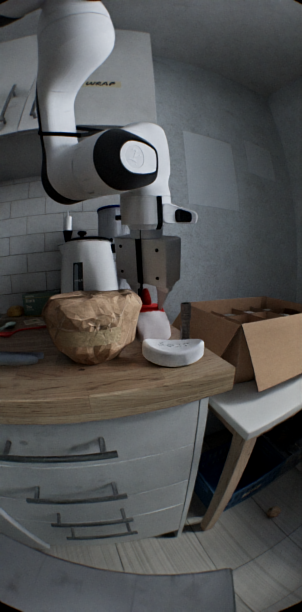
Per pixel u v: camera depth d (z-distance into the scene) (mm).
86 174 217
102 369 290
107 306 266
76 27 63
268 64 519
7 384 226
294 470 688
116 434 285
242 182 930
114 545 417
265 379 410
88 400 221
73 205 720
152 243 331
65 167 228
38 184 660
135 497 329
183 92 747
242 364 481
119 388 241
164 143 268
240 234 968
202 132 822
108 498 259
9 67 240
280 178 1011
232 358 495
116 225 588
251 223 981
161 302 399
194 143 820
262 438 847
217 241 934
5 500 238
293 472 677
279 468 649
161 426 306
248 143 909
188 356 288
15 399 197
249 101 867
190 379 258
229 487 401
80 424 265
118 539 364
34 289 728
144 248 345
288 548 234
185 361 288
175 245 343
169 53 611
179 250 359
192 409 319
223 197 910
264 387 401
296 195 1029
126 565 311
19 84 291
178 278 382
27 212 669
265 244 1029
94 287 451
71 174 229
